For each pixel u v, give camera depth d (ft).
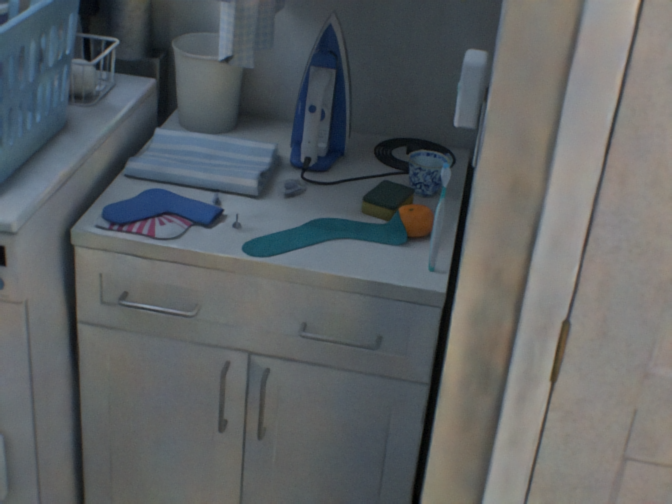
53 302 5.831
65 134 6.112
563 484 4.726
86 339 6.046
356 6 6.891
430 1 6.785
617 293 4.227
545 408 4.554
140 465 6.465
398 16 6.871
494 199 4.134
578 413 4.533
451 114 7.119
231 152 6.558
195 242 5.688
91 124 6.270
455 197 6.447
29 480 5.994
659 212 4.032
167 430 6.291
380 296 5.535
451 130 7.174
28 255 5.384
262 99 7.326
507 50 3.846
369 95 7.165
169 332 5.911
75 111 6.423
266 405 6.027
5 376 5.657
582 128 3.881
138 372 6.123
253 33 5.765
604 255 4.159
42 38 6.132
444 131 7.186
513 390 4.480
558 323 4.286
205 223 5.817
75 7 5.866
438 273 5.611
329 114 6.614
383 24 6.914
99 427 6.346
